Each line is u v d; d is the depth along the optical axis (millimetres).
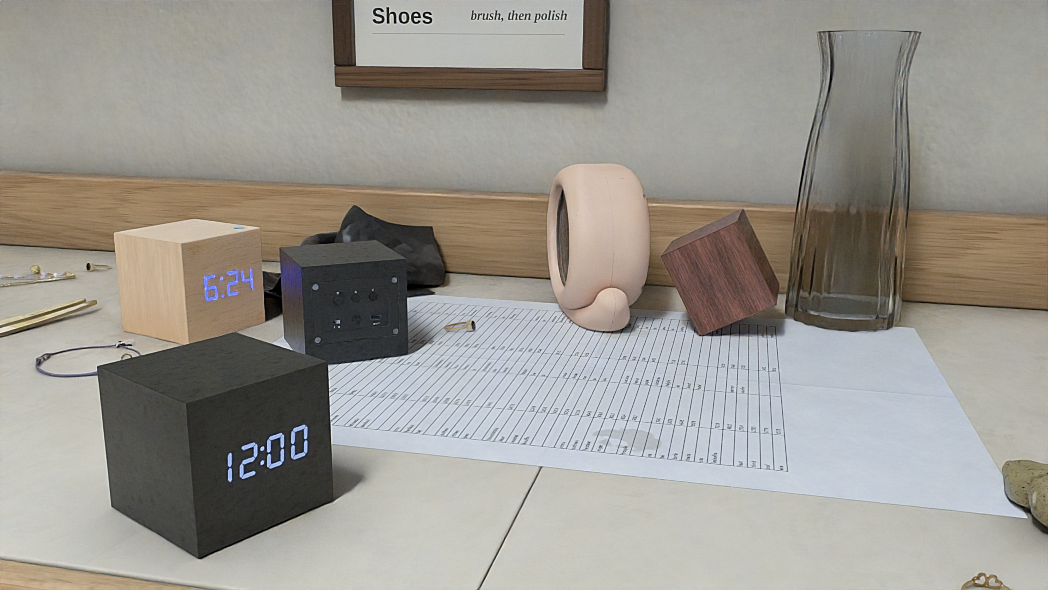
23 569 354
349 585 345
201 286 625
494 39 800
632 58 786
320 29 840
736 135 781
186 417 347
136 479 381
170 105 891
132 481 384
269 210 860
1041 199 741
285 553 366
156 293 628
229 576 350
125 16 880
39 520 390
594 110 803
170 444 358
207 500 359
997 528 392
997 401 538
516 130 822
